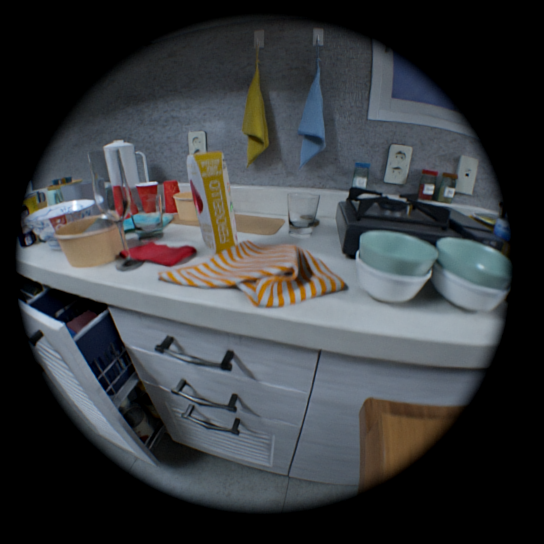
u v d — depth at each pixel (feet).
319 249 1.676
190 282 1.170
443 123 1.881
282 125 2.310
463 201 2.161
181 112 2.480
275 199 2.500
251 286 1.118
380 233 1.173
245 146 2.502
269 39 1.933
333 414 1.346
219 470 2.373
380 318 0.978
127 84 2.436
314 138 2.176
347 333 0.941
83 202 1.919
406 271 0.895
